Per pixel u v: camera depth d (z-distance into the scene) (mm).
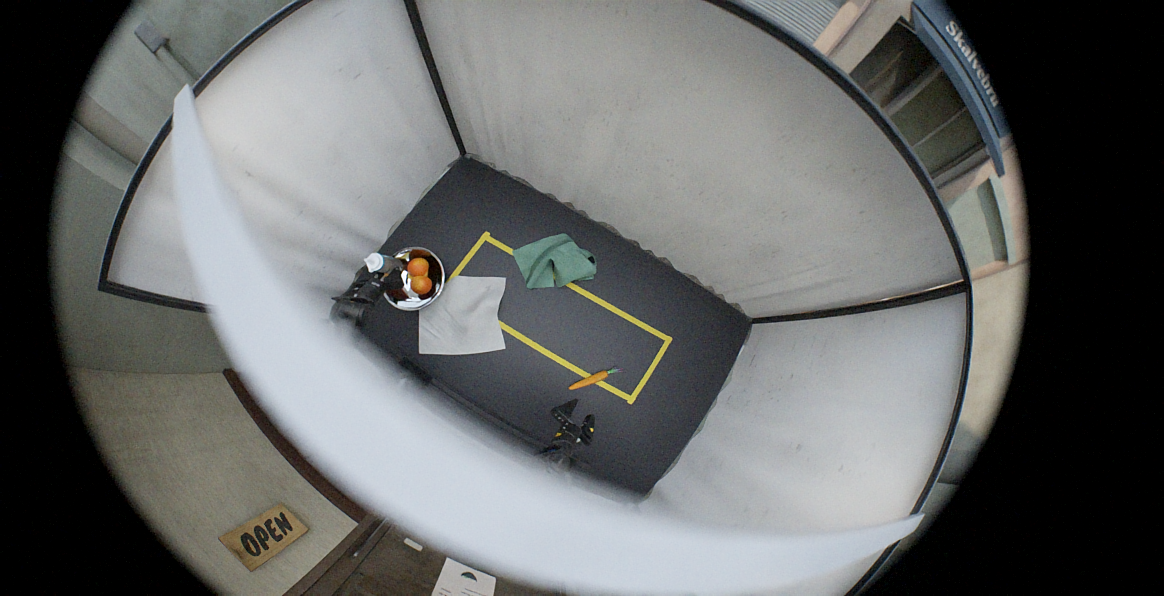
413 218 1029
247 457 364
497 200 1054
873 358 323
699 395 845
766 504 325
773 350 729
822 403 410
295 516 309
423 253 928
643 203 771
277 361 55
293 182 506
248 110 302
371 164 720
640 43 349
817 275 511
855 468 190
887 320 329
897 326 289
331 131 525
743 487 433
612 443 798
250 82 267
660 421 820
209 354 482
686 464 714
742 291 842
